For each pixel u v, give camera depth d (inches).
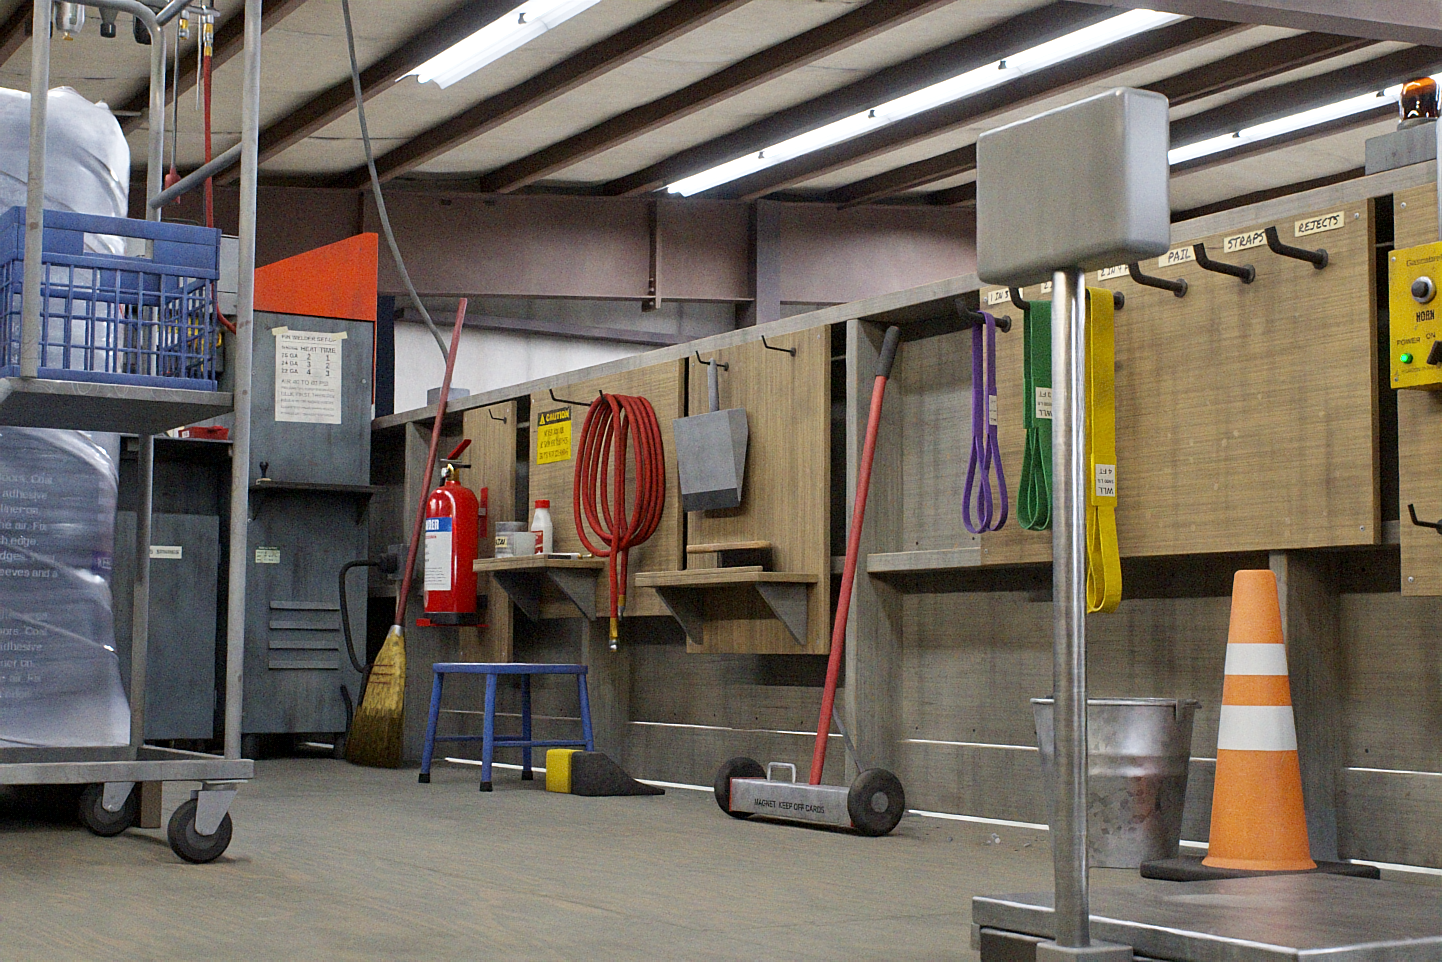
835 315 175.28
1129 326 143.12
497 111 473.40
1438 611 126.40
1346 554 132.77
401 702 232.87
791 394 179.08
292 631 250.25
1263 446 131.92
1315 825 130.31
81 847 136.80
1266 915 79.52
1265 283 132.49
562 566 204.11
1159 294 140.74
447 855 133.32
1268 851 119.97
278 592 249.68
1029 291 152.48
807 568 175.59
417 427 252.99
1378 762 129.73
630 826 156.93
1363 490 124.82
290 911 103.91
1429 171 122.76
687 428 188.69
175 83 297.58
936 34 437.52
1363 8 318.93
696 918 102.40
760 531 182.21
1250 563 139.82
